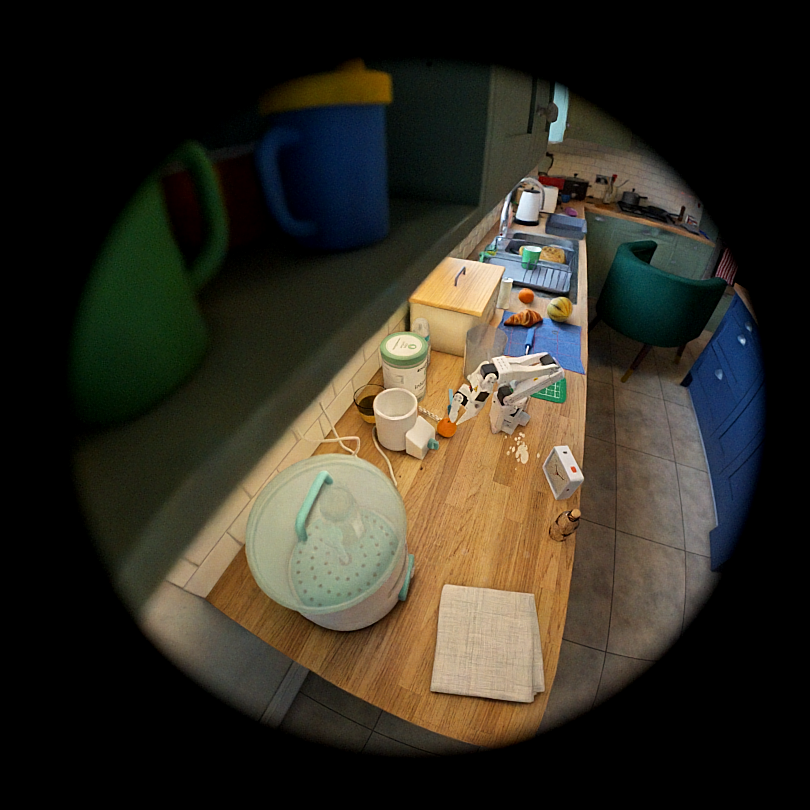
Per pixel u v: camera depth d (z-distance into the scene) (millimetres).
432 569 567
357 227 172
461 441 774
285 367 106
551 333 1108
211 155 146
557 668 1095
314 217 164
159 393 91
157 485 74
